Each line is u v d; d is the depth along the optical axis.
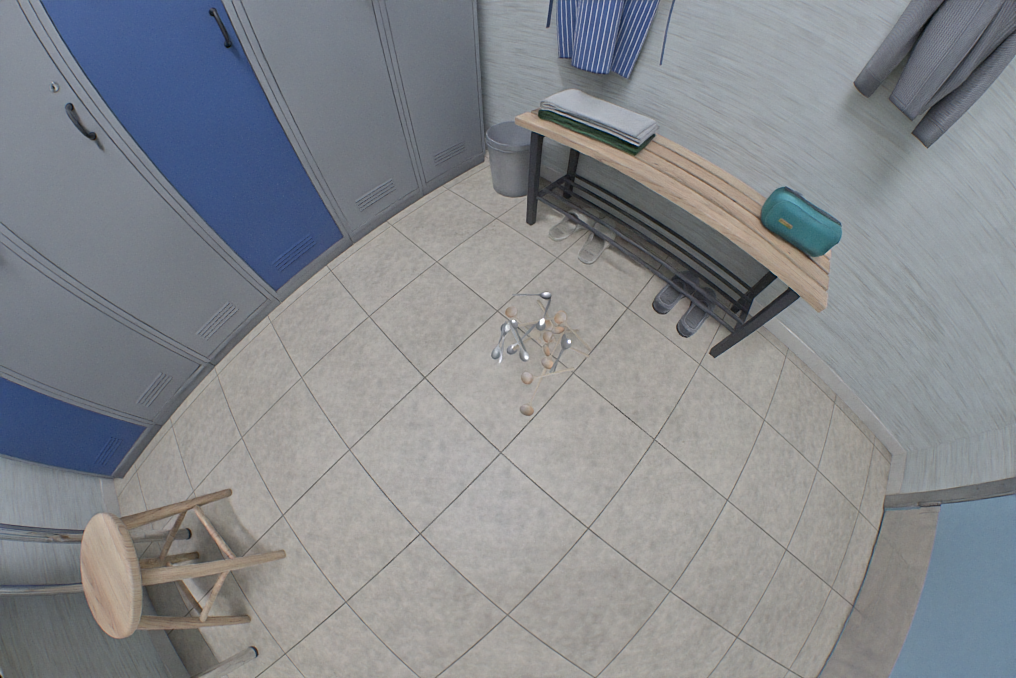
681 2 0.465
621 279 1.078
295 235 0.894
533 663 0.534
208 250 0.654
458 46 0.830
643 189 1.034
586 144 0.738
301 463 0.760
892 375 0.624
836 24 0.263
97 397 0.470
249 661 0.437
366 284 1.056
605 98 0.853
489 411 0.857
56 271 0.267
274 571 0.598
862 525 0.616
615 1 0.481
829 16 0.261
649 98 0.753
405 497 0.739
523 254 1.122
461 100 1.032
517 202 1.261
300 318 0.988
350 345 0.943
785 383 0.891
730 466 0.771
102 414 0.498
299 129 0.668
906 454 0.651
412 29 0.674
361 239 1.164
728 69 0.529
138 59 0.219
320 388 0.871
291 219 0.844
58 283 0.281
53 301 0.279
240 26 0.350
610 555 0.674
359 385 0.881
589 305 1.024
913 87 0.187
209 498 0.590
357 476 0.757
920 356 0.508
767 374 0.909
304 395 0.858
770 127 0.560
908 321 0.509
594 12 0.526
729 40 0.469
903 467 0.632
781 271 0.561
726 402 0.866
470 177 1.349
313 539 0.661
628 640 0.556
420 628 0.572
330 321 0.983
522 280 1.066
